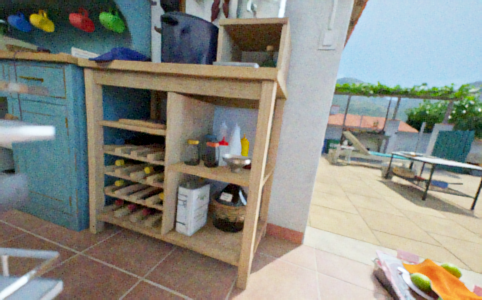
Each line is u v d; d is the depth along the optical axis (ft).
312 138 3.323
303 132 3.354
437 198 8.275
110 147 3.145
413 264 3.061
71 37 4.574
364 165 15.425
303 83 3.246
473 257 4.059
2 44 4.271
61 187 3.234
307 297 2.532
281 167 3.562
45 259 2.649
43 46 4.891
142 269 2.645
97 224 3.240
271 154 3.379
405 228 4.971
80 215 3.233
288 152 3.483
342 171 11.638
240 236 3.055
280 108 3.221
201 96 3.694
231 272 2.764
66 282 2.351
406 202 7.154
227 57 2.870
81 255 2.778
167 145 2.620
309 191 3.466
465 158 15.941
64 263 2.616
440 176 14.560
